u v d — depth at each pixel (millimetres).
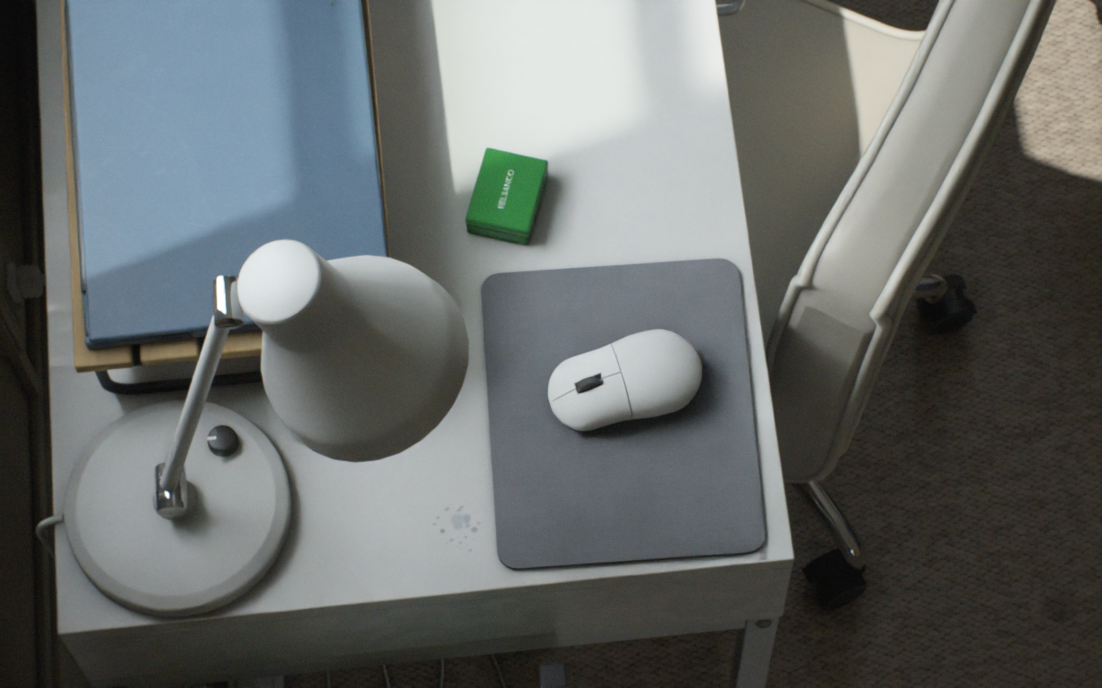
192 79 1980
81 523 1939
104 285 1919
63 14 2022
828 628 2735
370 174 1949
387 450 1713
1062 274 2880
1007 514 2779
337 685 2718
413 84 2095
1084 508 2781
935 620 2737
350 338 1651
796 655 2725
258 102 1972
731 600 2023
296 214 1938
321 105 1971
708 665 2722
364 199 1942
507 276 2028
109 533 1935
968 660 2721
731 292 2021
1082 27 2992
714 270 2028
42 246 2676
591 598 1983
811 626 2736
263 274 1617
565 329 2011
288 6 2002
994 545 2767
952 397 2828
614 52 2103
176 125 1966
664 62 2100
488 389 1994
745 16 2432
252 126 1965
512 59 2102
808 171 2373
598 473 1968
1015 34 2021
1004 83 2005
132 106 1972
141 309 1911
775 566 1957
